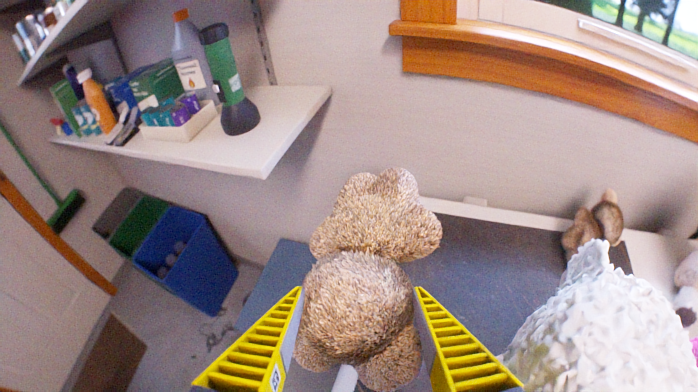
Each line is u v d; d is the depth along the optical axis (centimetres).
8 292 57.1
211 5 45.9
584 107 37.7
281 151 39.5
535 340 12.3
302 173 75.5
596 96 34.0
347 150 64.8
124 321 114.6
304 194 81.8
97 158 114.3
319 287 17.9
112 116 53.2
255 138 41.1
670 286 28.2
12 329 55.1
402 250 19.9
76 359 89.5
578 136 42.0
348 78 51.6
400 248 19.8
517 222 47.5
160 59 60.1
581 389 7.3
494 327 34.4
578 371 8.1
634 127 34.3
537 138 46.4
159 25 51.8
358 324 15.6
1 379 42.7
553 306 13.3
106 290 121.1
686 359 5.5
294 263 91.1
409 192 22.2
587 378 7.5
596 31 30.3
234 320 120.4
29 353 60.7
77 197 102.8
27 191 70.7
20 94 59.4
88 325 103.8
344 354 15.8
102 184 120.0
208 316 121.7
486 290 39.0
